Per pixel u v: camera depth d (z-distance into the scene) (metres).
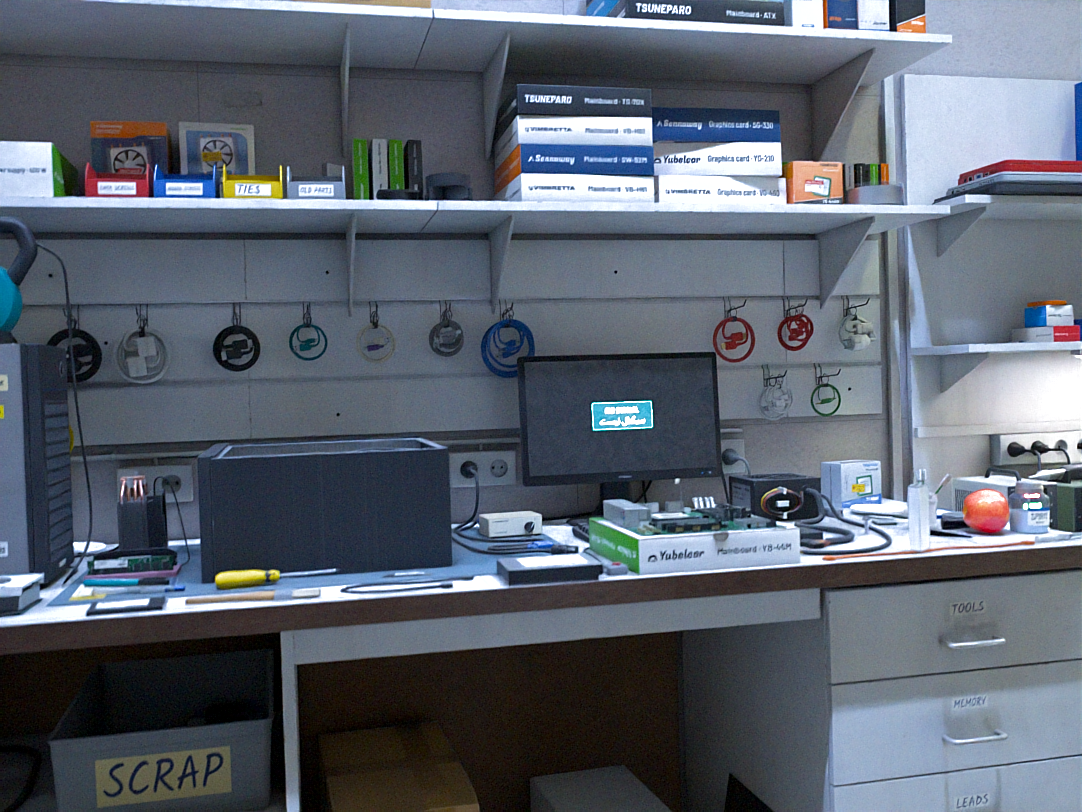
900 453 2.518
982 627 1.782
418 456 1.716
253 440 2.194
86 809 1.607
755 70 2.344
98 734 1.962
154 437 2.131
